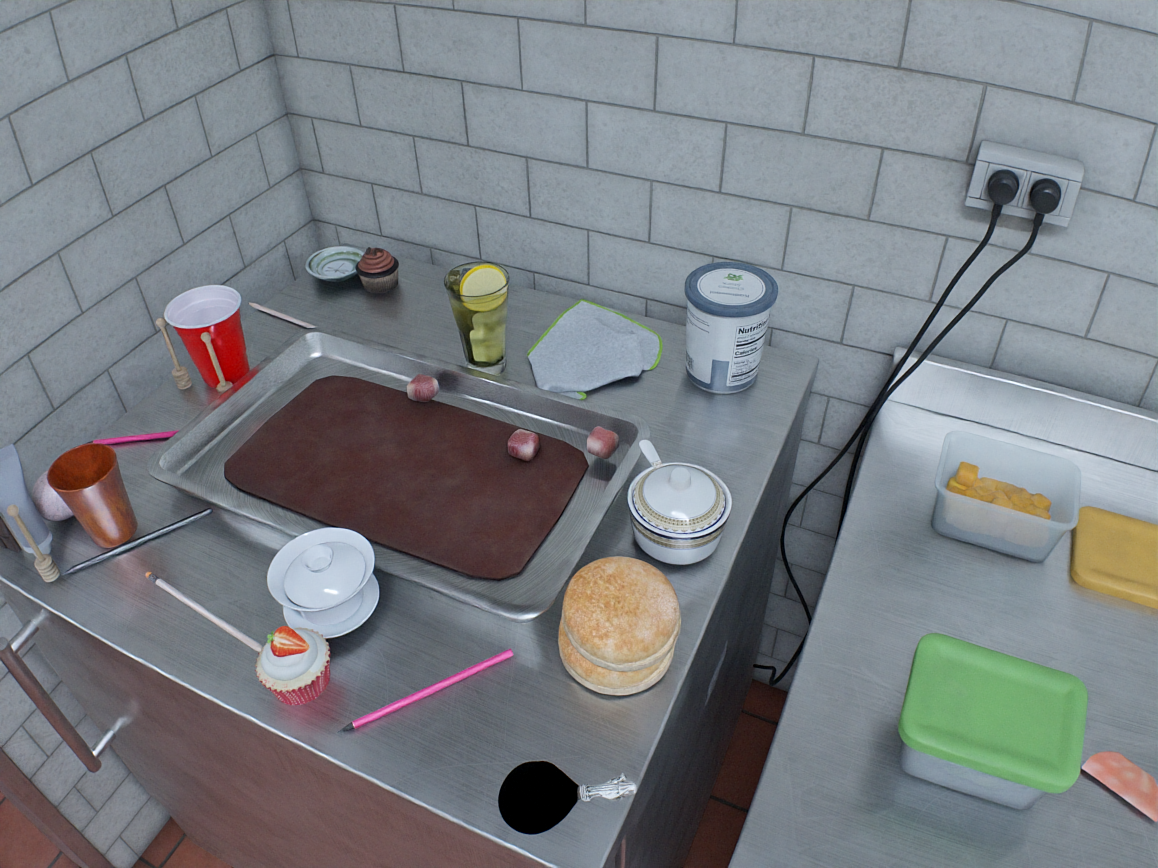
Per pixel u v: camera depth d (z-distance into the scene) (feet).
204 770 3.489
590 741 2.580
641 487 3.035
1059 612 3.096
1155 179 3.064
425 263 4.665
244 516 3.279
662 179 4.015
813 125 3.562
